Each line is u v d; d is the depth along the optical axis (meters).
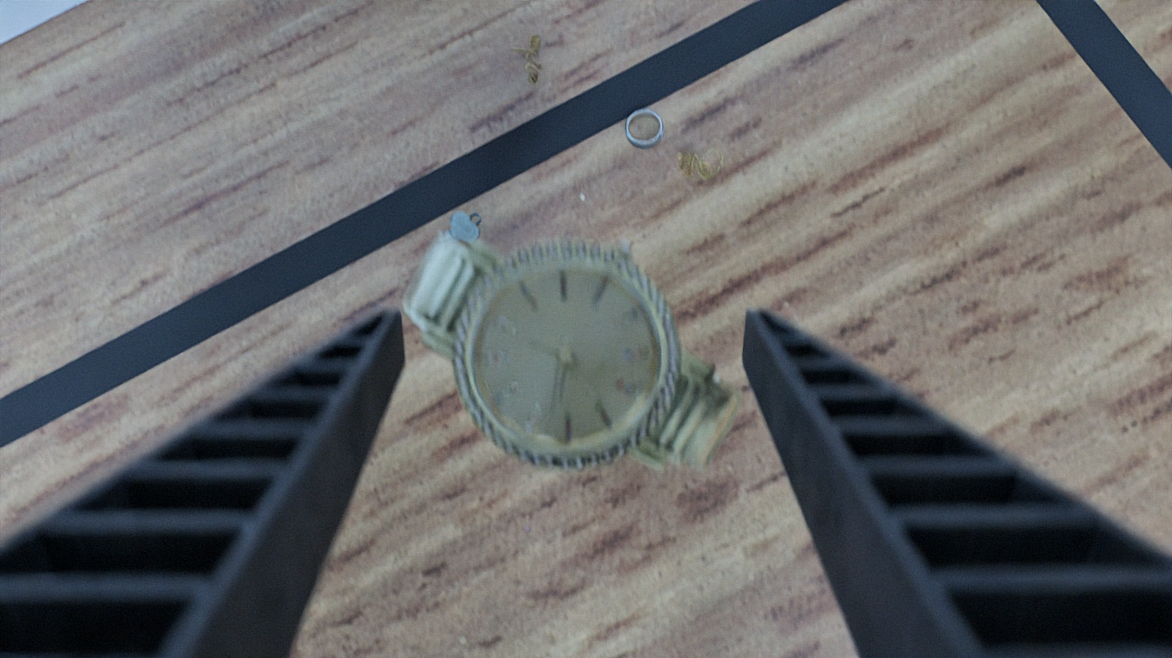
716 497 0.454
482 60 0.527
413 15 0.538
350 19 0.541
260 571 0.086
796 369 0.132
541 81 0.520
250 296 0.503
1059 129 0.486
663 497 0.456
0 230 0.527
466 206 0.505
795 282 0.478
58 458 0.489
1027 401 0.452
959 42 0.503
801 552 0.444
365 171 0.516
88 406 0.495
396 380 0.153
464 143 0.514
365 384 0.130
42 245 0.522
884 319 0.469
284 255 0.507
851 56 0.507
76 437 0.491
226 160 0.525
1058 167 0.481
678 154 0.492
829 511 0.107
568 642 0.443
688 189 0.496
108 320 0.507
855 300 0.473
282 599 0.093
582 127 0.510
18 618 0.079
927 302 0.469
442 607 0.452
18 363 0.505
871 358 0.464
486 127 0.516
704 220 0.491
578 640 0.443
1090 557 0.092
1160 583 0.080
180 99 0.538
